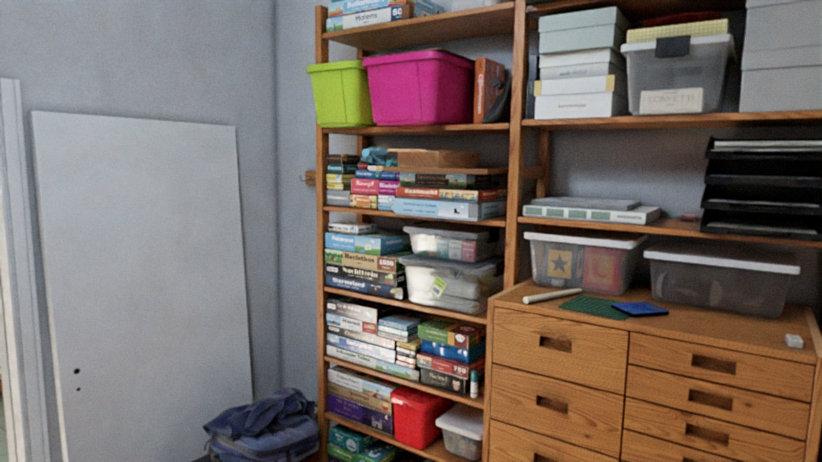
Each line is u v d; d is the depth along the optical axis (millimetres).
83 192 1917
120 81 2046
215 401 2414
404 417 2008
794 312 1436
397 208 1867
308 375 2771
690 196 1673
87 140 1923
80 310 1920
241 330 2524
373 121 1989
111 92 2022
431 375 1951
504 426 1545
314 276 2671
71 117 1877
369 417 2149
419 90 1726
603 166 1815
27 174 1813
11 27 1739
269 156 2697
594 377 1378
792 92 1251
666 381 1279
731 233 1311
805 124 1422
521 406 1507
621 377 1339
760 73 1283
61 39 1864
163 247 2181
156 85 2168
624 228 1494
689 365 1246
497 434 1561
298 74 2593
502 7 1633
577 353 1398
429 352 1986
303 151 2627
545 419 1469
